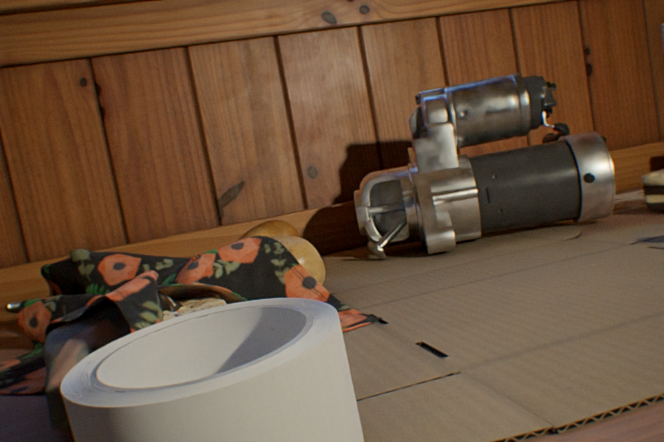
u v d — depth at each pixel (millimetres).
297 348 194
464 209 613
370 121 803
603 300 352
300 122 779
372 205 696
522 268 475
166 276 483
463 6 816
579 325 315
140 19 712
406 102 815
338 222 779
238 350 262
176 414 173
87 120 713
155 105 732
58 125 706
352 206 783
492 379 265
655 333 285
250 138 763
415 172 631
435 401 252
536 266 474
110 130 721
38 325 494
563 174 603
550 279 424
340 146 794
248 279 461
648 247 473
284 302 255
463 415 234
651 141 919
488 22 840
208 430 175
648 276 386
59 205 710
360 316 409
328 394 197
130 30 709
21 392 382
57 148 706
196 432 174
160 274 489
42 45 686
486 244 615
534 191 607
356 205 649
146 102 730
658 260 423
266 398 180
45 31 686
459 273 498
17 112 694
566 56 874
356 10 778
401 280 511
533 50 860
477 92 618
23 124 696
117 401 180
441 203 614
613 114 899
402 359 311
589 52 884
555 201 609
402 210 666
